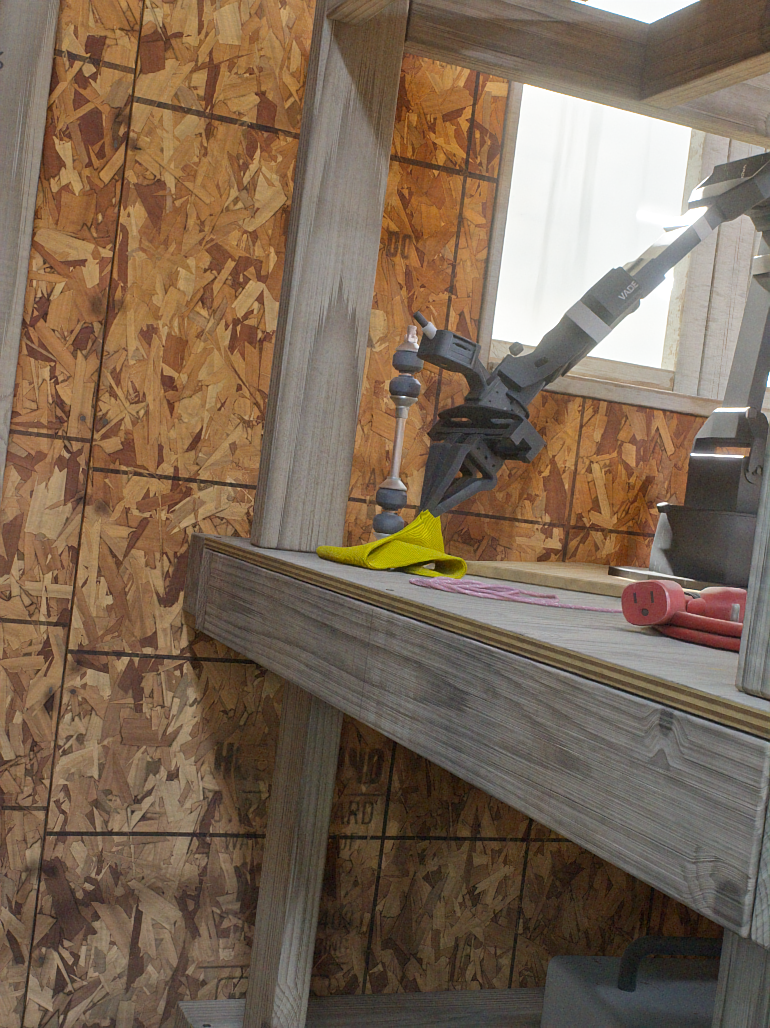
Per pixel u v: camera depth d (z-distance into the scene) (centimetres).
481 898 169.9
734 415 140.7
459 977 169.5
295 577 118.1
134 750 151.2
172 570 151.5
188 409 150.9
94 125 144.8
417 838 165.8
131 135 146.3
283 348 134.1
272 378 136.3
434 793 166.3
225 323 151.9
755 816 59.3
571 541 171.4
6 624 144.8
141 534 149.8
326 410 136.0
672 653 79.6
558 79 143.7
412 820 165.4
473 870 169.2
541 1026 119.9
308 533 136.2
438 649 90.2
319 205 134.2
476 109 162.1
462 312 163.2
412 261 160.2
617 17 145.9
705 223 136.5
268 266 153.4
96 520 147.7
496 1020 160.4
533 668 78.4
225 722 155.1
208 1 148.6
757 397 140.8
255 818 157.4
